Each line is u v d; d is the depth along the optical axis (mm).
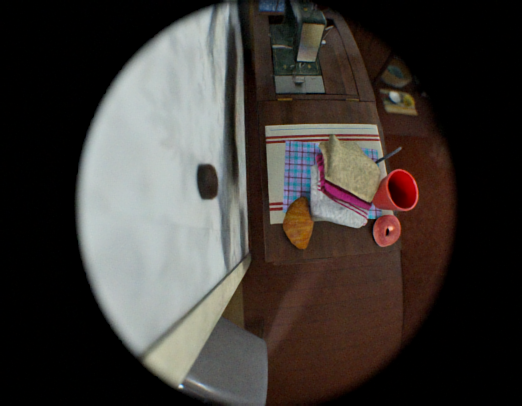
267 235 496
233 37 834
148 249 172
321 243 493
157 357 144
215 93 472
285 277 1199
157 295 179
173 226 228
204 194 331
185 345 206
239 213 845
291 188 516
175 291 219
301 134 546
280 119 555
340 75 588
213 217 416
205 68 378
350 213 473
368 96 575
